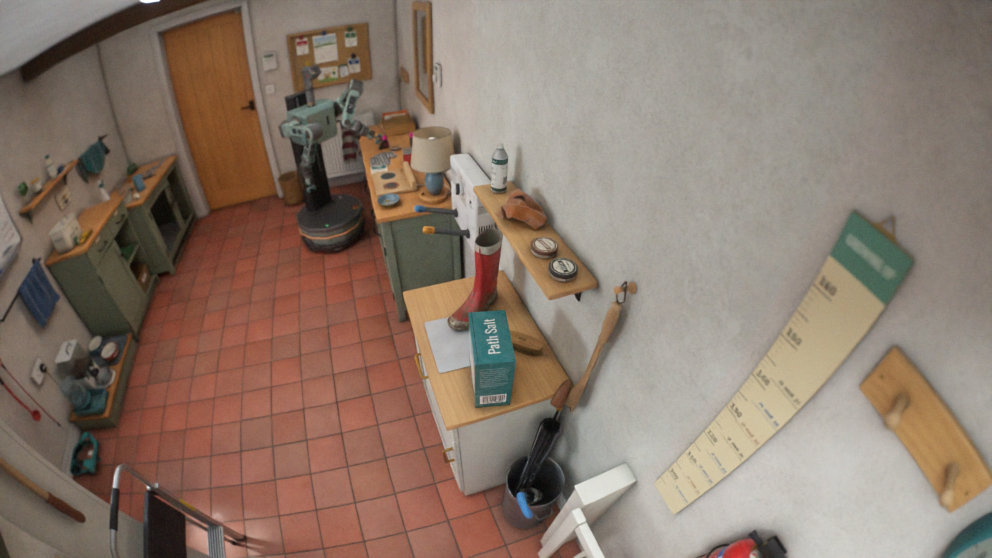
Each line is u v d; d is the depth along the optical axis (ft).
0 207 3.255
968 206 0.629
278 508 4.817
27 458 1.286
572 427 4.352
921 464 0.770
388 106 11.797
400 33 9.834
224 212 11.462
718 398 2.095
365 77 10.870
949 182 0.692
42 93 4.278
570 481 4.728
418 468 5.664
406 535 4.781
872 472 1.047
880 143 0.948
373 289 8.857
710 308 2.082
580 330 3.733
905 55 0.717
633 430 3.098
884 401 1.001
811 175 1.304
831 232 1.263
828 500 1.274
